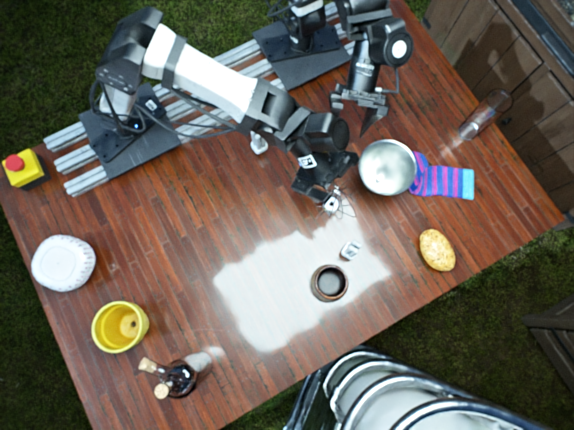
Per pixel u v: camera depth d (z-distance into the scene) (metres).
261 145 0.945
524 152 1.687
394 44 0.619
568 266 1.737
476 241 0.941
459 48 1.735
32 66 1.947
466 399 0.508
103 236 0.935
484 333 1.669
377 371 0.989
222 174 0.974
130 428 0.838
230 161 0.982
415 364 1.636
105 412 0.845
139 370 0.865
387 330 1.668
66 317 0.890
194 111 1.013
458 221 0.952
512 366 1.638
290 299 0.905
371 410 0.726
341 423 0.721
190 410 0.848
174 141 0.954
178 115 0.997
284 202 0.959
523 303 1.696
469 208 0.960
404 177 0.915
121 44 0.585
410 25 1.081
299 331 0.888
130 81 0.594
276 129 0.627
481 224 0.951
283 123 0.631
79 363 0.868
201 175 0.973
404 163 0.912
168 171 0.974
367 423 0.695
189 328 0.887
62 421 1.573
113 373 0.863
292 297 0.906
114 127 0.851
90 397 0.852
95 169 0.942
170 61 0.554
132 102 0.765
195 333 0.885
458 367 1.636
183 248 0.930
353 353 1.131
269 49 1.005
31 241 0.930
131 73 0.567
